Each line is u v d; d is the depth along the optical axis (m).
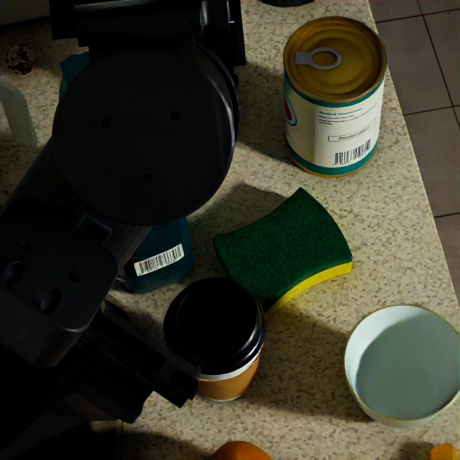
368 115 0.817
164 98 0.373
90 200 0.382
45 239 0.397
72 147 0.377
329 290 0.837
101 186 0.381
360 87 0.791
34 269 0.386
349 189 0.875
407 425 0.733
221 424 0.794
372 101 0.804
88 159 0.378
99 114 0.374
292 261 0.819
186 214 0.384
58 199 0.442
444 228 1.813
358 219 0.863
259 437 0.788
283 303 0.831
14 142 0.912
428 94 1.932
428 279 0.837
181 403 0.491
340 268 0.832
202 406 0.801
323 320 0.826
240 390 0.774
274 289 0.810
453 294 0.830
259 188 0.880
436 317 0.751
